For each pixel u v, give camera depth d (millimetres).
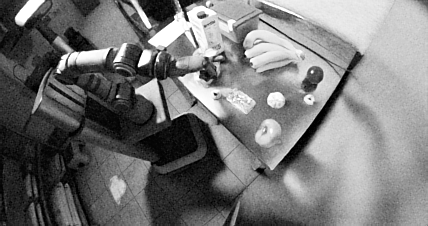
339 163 108
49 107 328
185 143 1103
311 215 85
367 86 160
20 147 873
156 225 1103
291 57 474
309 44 531
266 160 397
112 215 1182
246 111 450
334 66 472
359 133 107
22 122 830
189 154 1065
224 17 519
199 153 1080
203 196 1156
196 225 1065
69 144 1386
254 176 1152
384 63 126
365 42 360
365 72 215
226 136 1326
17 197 566
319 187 110
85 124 485
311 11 461
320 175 129
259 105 465
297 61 506
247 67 531
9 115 646
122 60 267
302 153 308
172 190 1214
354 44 406
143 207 1184
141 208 1182
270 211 172
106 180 1349
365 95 149
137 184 1282
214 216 1078
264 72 510
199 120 1331
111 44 1334
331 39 458
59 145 1440
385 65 120
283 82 482
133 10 1254
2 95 503
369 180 55
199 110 1476
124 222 1141
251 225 182
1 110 528
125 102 544
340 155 118
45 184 1107
